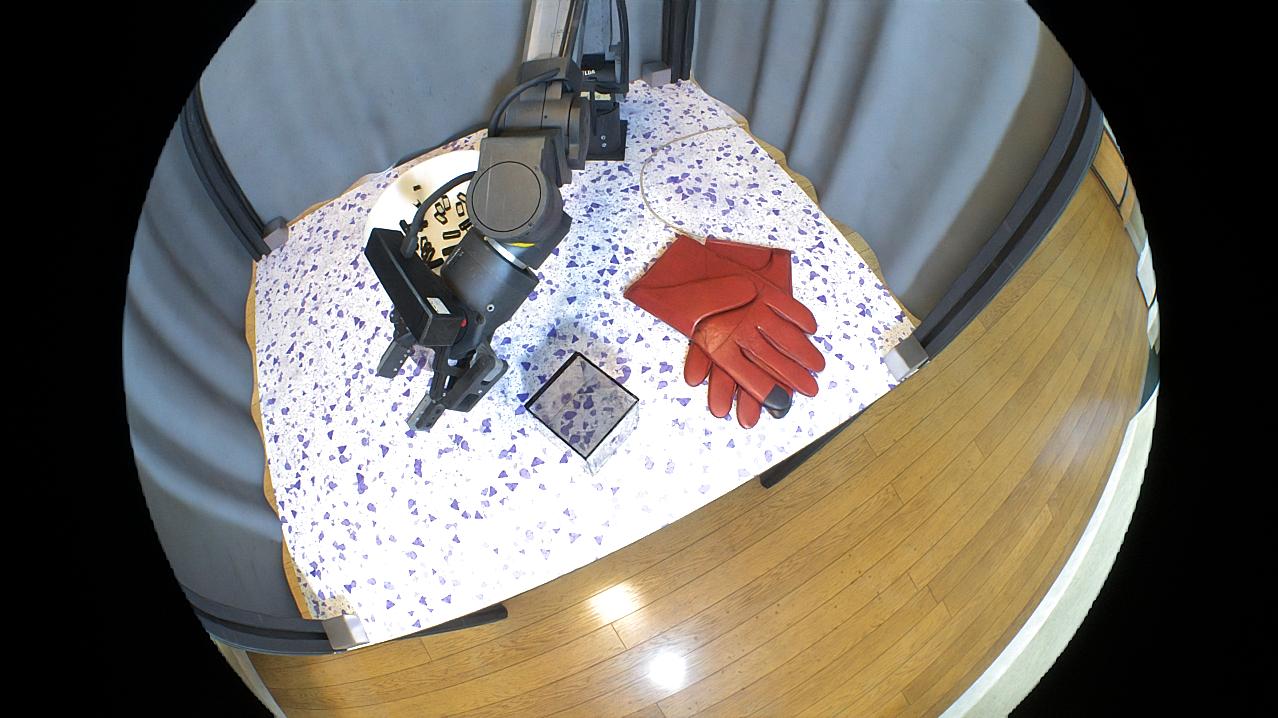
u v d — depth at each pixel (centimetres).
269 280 62.1
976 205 41.6
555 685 102.3
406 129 69.0
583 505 49.1
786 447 51.9
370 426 52.2
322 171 63.8
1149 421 91.4
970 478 125.7
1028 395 137.9
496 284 37.0
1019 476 124.6
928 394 138.8
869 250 163.7
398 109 64.8
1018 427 132.6
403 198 64.1
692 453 51.7
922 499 123.8
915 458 129.5
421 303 30.7
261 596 34.3
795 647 106.7
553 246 39.3
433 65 61.5
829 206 65.5
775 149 186.4
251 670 81.4
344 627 38.0
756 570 116.9
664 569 117.3
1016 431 132.0
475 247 36.5
